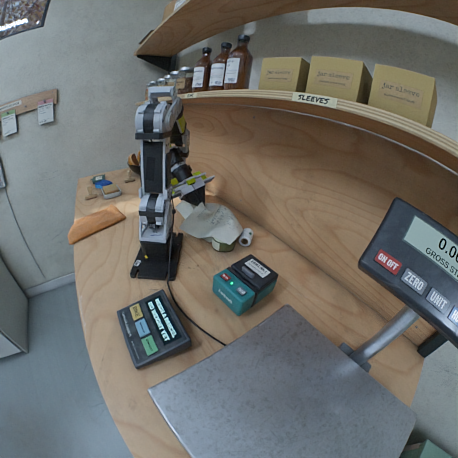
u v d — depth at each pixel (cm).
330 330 42.1
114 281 45.5
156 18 69.4
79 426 52.7
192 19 42.2
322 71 23.9
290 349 29.0
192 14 38.3
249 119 65.6
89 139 96.8
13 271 89.9
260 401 21.5
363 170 41.6
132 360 29.3
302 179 57.3
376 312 50.5
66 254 122.7
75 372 79.5
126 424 20.1
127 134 112.8
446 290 13.5
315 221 58.1
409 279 16.7
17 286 92.6
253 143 68.2
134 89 96.7
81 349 93.8
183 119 50.1
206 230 65.0
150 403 24.6
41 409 48.0
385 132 25.9
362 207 44.8
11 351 59.6
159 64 90.4
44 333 90.5
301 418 19.2
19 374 56.6
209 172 96.6
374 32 23.6
